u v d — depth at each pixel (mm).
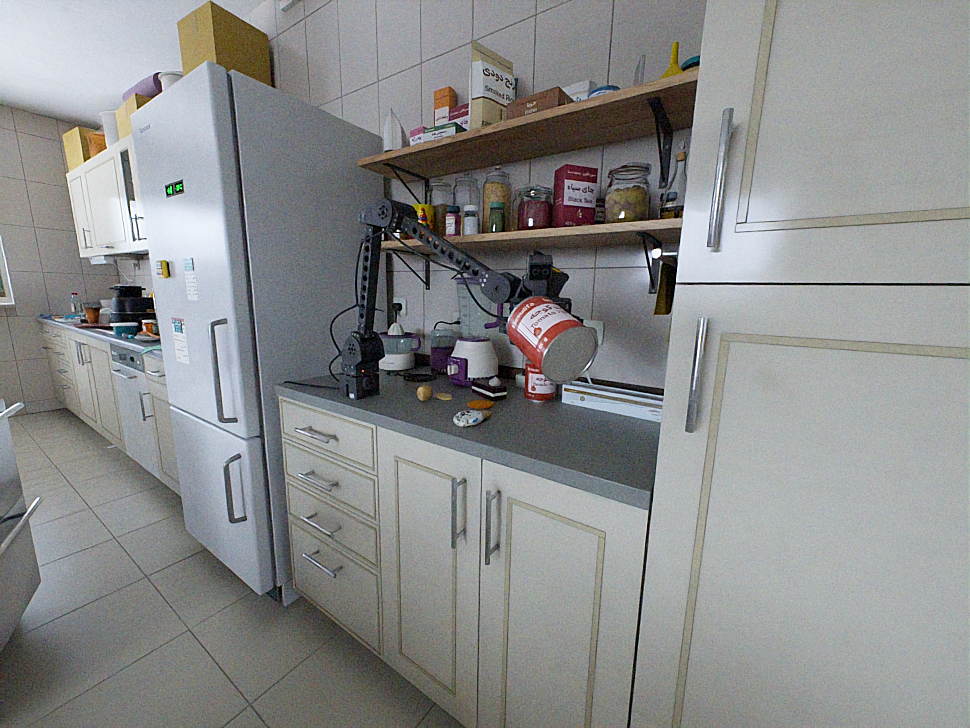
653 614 662
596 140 1127
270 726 1070
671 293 849
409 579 1025
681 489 608
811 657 543
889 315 453
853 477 491
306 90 1898
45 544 1795
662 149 1071
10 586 1246
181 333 1454
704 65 518
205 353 1357
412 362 1558
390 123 1389
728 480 570
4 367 3416
